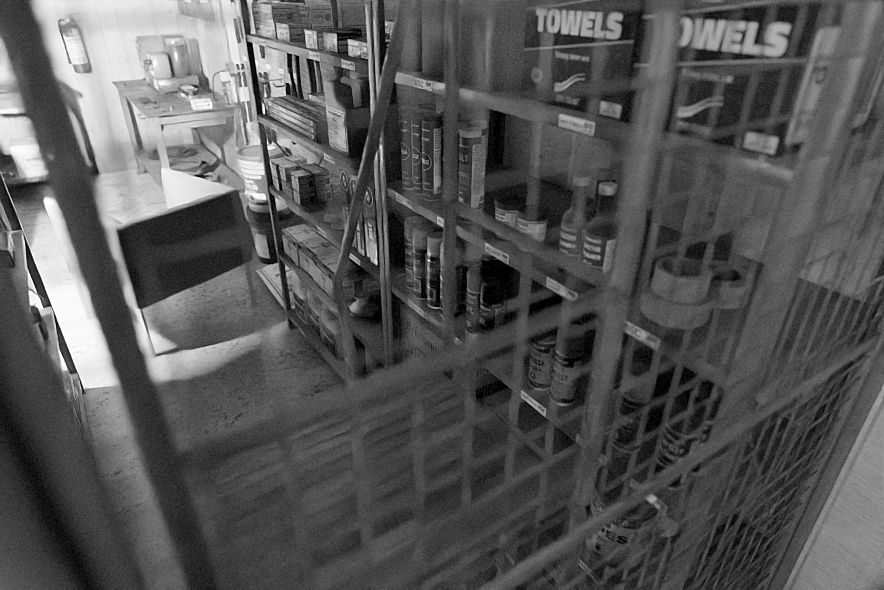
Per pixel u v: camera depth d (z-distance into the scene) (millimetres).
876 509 1245
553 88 1113
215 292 3551
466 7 314
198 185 3155
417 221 1779
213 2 4305
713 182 1359
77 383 2597
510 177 384
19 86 300
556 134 1732
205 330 3172
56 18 219
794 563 1430
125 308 377
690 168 1392
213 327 3199
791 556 1391
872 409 1204
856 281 1154
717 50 831
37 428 273
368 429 1014
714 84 848
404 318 1952
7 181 4750
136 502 2137
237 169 283
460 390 1111
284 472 926
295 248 2780
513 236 855
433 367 568
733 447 969
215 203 2964
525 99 363
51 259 3952
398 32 965
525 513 836
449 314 1091
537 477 812
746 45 796
